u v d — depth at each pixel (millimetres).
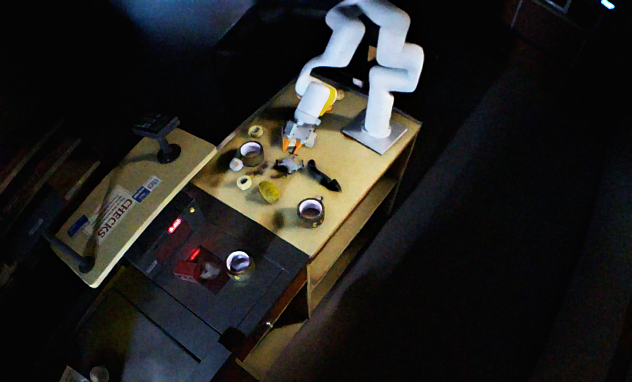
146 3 3112
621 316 1165
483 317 1986
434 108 2354
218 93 2506
